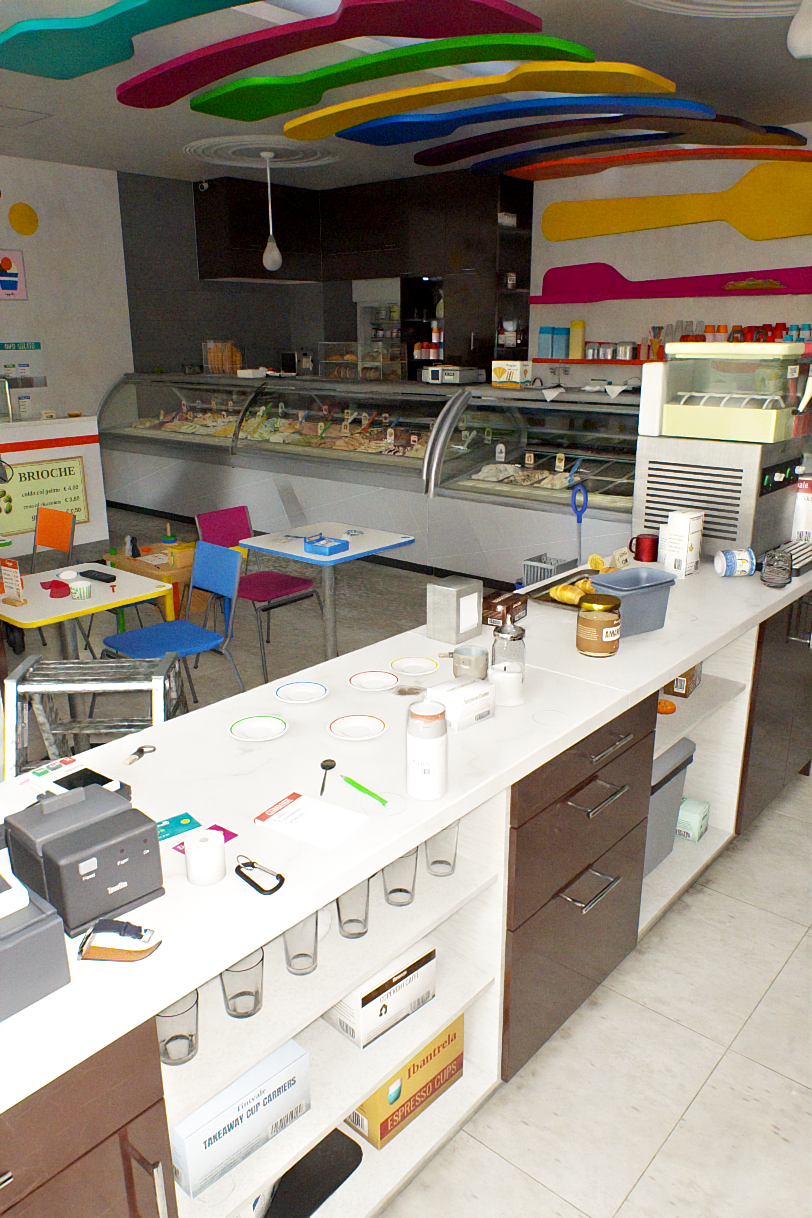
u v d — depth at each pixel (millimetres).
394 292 9883
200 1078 1273
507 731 1707
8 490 5838
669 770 2507
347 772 1551
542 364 9021
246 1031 1360
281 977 1475
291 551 3884
